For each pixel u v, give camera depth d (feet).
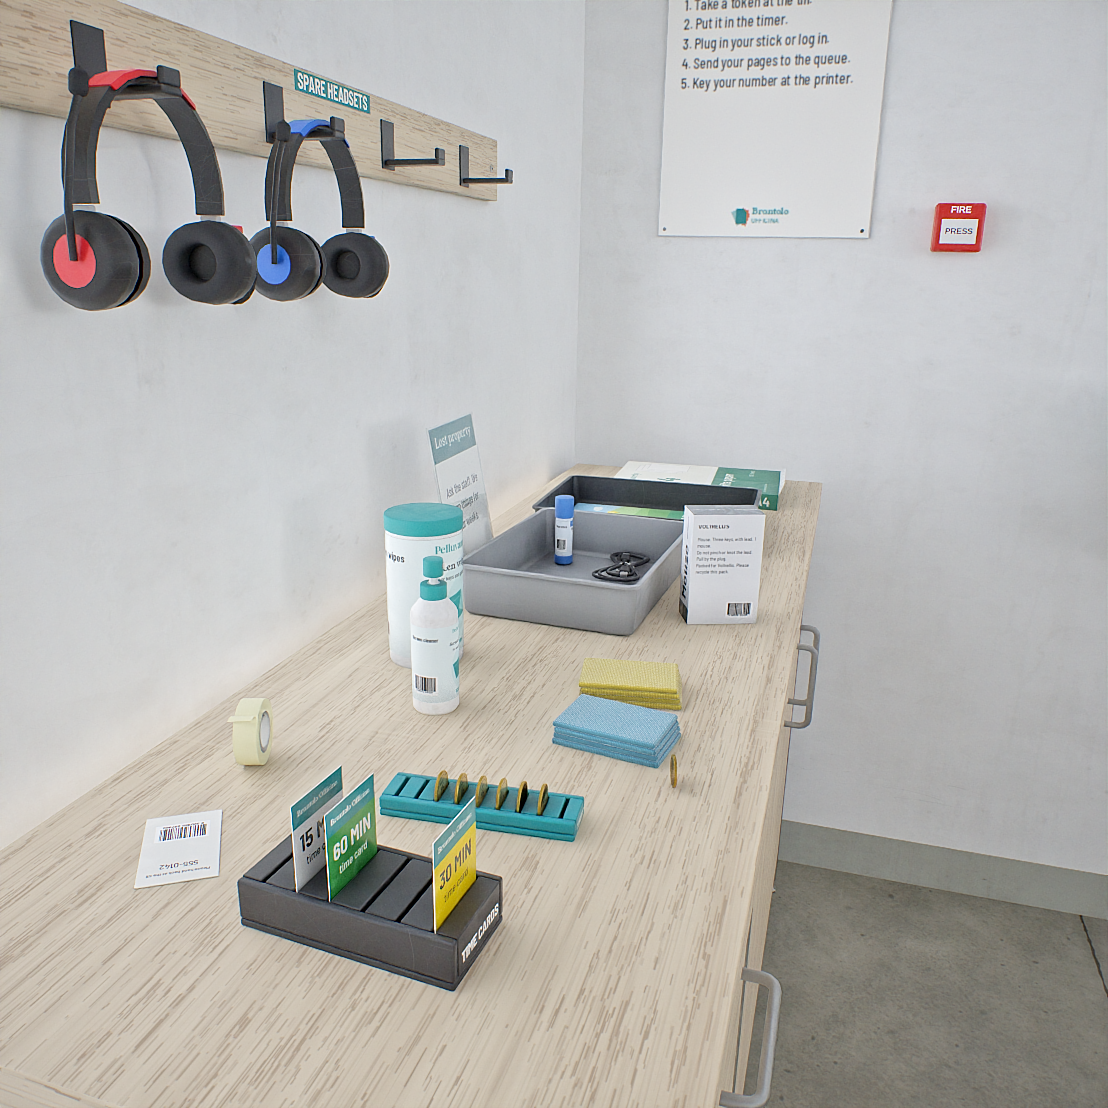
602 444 6.938
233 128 2.798
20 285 2.210
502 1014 1.727
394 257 3.990
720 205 6.223
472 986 1.794
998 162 5.704
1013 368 5.987
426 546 3.083
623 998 1.771
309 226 3.351
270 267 2.821
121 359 2.547
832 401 6.373
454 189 4.351
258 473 3.212
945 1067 5.464
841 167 5.946
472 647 3.407
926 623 6.585
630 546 4.436
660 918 1.994
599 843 2.254
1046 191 5.669
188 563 2.906
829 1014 5.856
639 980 1.817
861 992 6.041
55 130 2.257
